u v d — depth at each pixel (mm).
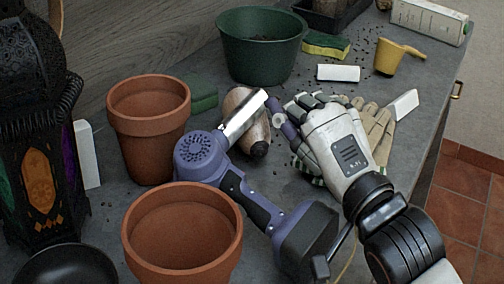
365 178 520
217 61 1078
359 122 567
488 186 2197
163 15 975
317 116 554
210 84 917
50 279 534
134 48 925
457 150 2356
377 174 526
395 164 789
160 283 439
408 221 482
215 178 633
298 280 562
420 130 878
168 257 557
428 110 941
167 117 652
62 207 572
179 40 1049
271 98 583
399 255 463
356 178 532
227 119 719
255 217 600
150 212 530
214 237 543
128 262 459
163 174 714
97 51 837
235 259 470
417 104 947
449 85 1038
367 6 1421
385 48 1016
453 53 1191
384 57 1022
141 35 932
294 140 569
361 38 1228
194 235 555
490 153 2264
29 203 543
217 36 1182
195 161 634
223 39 965
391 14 1322
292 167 773
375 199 509
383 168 758
